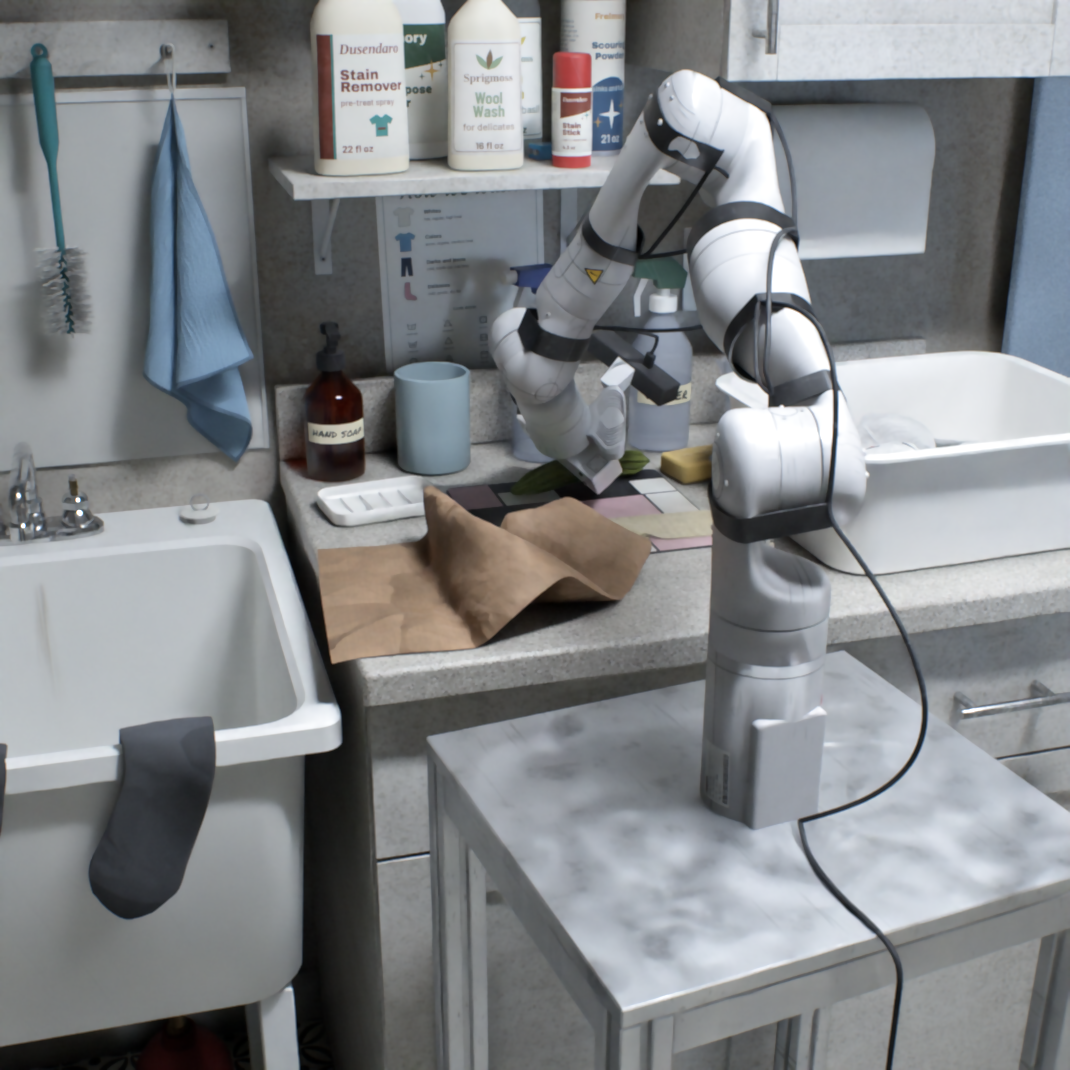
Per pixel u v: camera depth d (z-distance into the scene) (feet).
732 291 3.783
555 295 4.746
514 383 4.922
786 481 3.378
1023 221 6.407
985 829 3.706
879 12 5.087
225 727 6.014
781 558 3.607
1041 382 5.657
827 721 4.236
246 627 5.848
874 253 6.048
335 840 5.724
